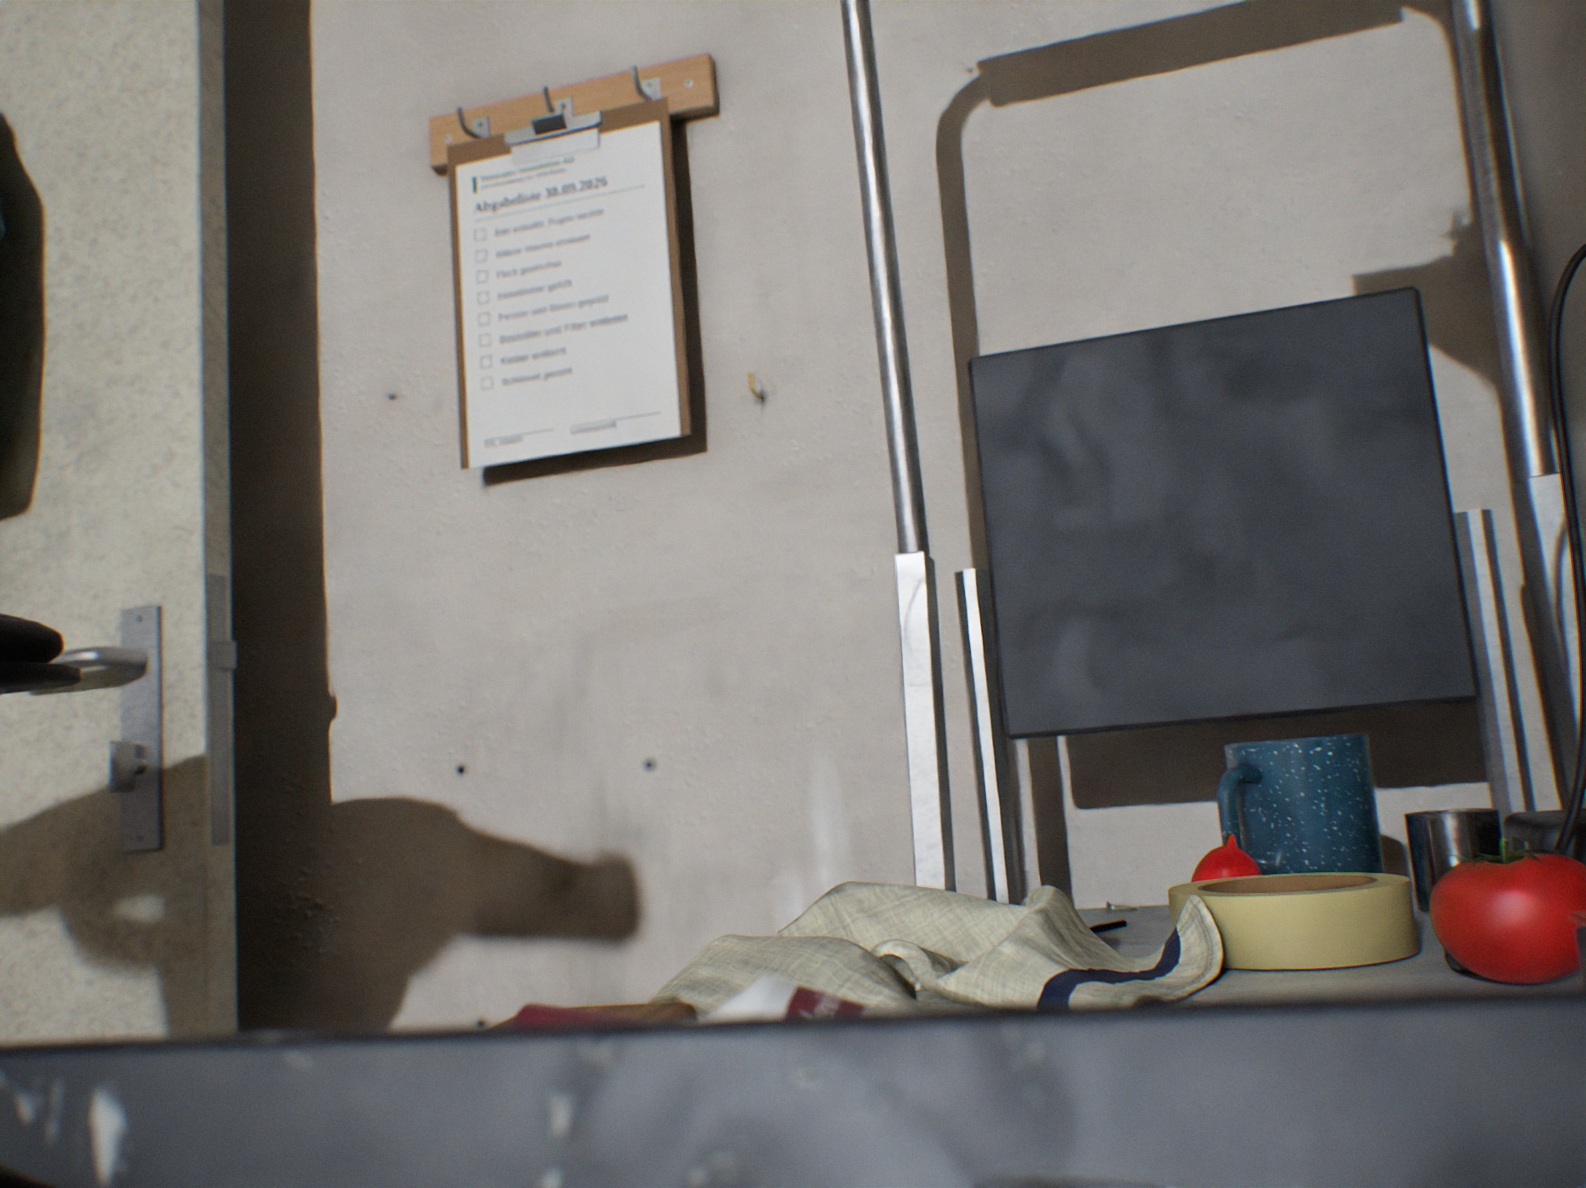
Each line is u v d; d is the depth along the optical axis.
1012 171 1.194
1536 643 1.030
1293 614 0.881
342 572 1.338
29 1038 1.146
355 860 1.294
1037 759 1.125
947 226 1.205
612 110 1.267
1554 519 0.829
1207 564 0.899
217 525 1.188
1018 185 1.191
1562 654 0.820
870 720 1.169
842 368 1.216
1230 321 0.913
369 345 1.362
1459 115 1.094
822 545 1.201
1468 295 1.075
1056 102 1.191
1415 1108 0.166
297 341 1.387
